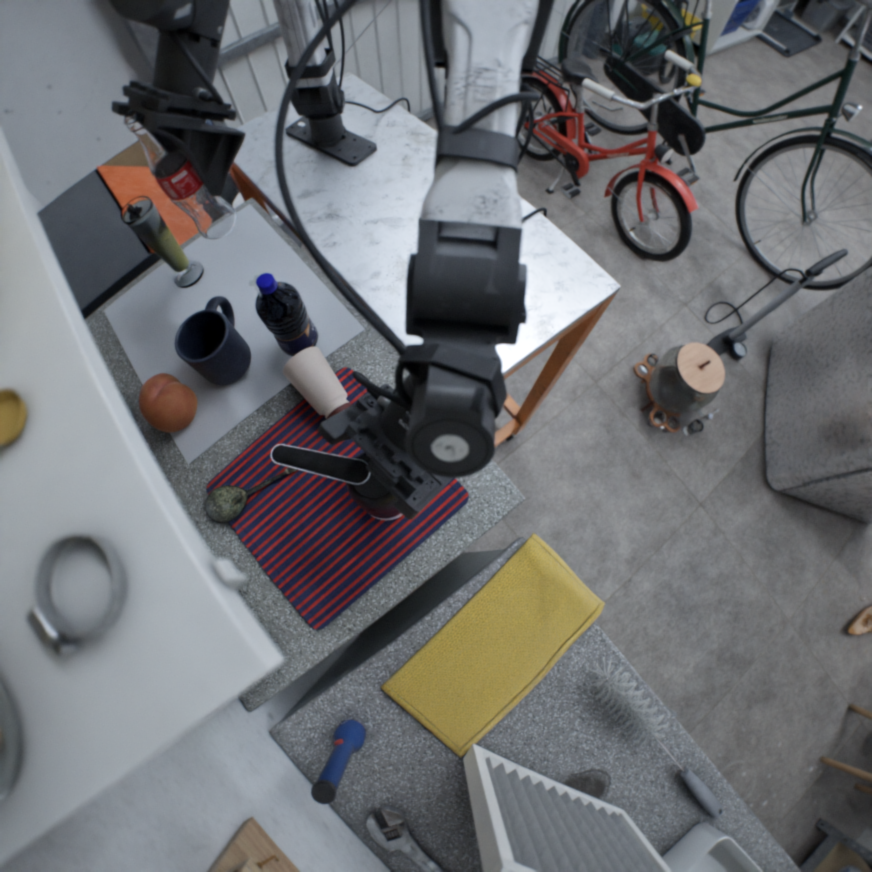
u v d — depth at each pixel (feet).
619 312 5.465
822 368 4.046
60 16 2.525
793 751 4.138
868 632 4.402
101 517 0.527
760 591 4.619
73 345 0.589
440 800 1.670
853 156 3.624
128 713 0.468
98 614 0.498
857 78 7.200
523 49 0.792
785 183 6.148
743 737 4.219
